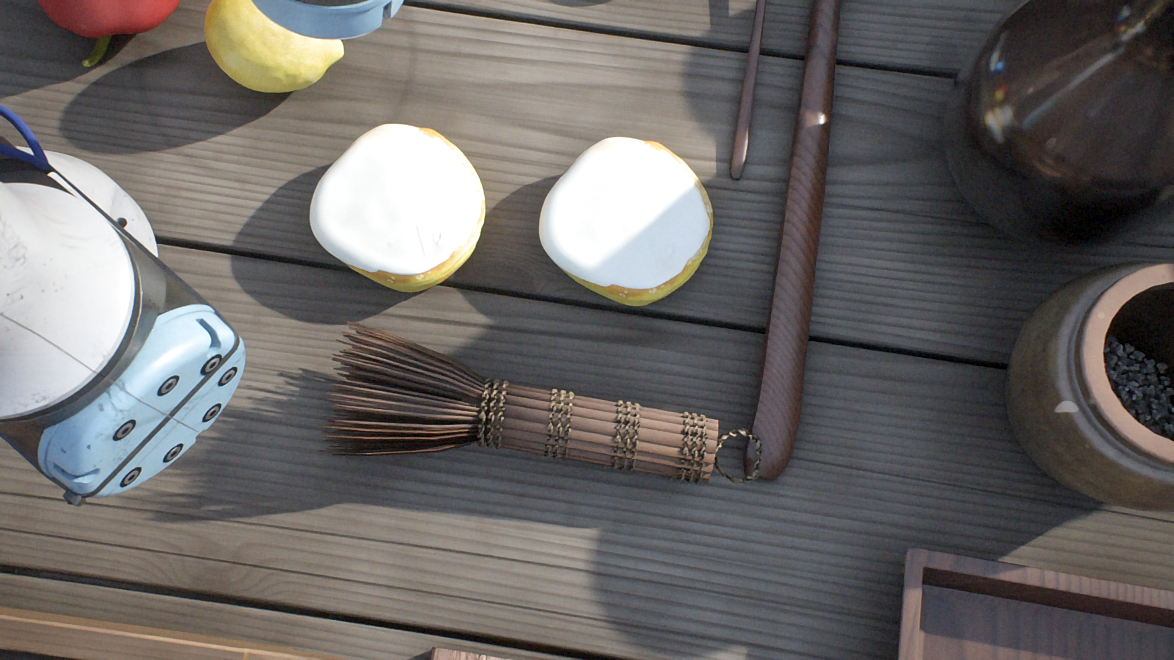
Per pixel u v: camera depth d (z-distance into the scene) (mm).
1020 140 578
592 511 651
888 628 633
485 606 639
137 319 469
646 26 725
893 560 642
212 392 528
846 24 723
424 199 664
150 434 505
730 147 704
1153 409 641
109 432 475
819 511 649
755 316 678
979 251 685
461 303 682
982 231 688
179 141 711
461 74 719
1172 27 510
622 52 721
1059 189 580
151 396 483
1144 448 535
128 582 647
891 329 675
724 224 692
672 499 652
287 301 684
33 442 485
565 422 619
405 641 636
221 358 511
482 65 721
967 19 722
